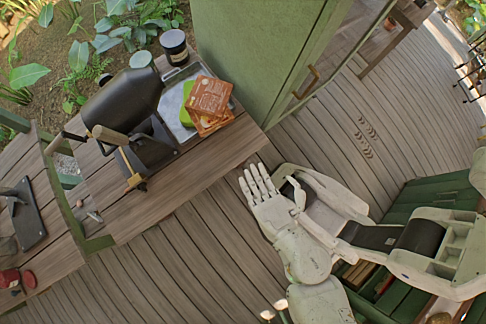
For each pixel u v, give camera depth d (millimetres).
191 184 680
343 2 244
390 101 1571
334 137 1462
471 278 148
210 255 1223
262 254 1225
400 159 1407
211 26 651
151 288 1140
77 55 1608
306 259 302
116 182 677
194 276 1178
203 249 1235
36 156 538
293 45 388
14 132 1583
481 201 473
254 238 1258
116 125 456
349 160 1409
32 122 575
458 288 164
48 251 448
